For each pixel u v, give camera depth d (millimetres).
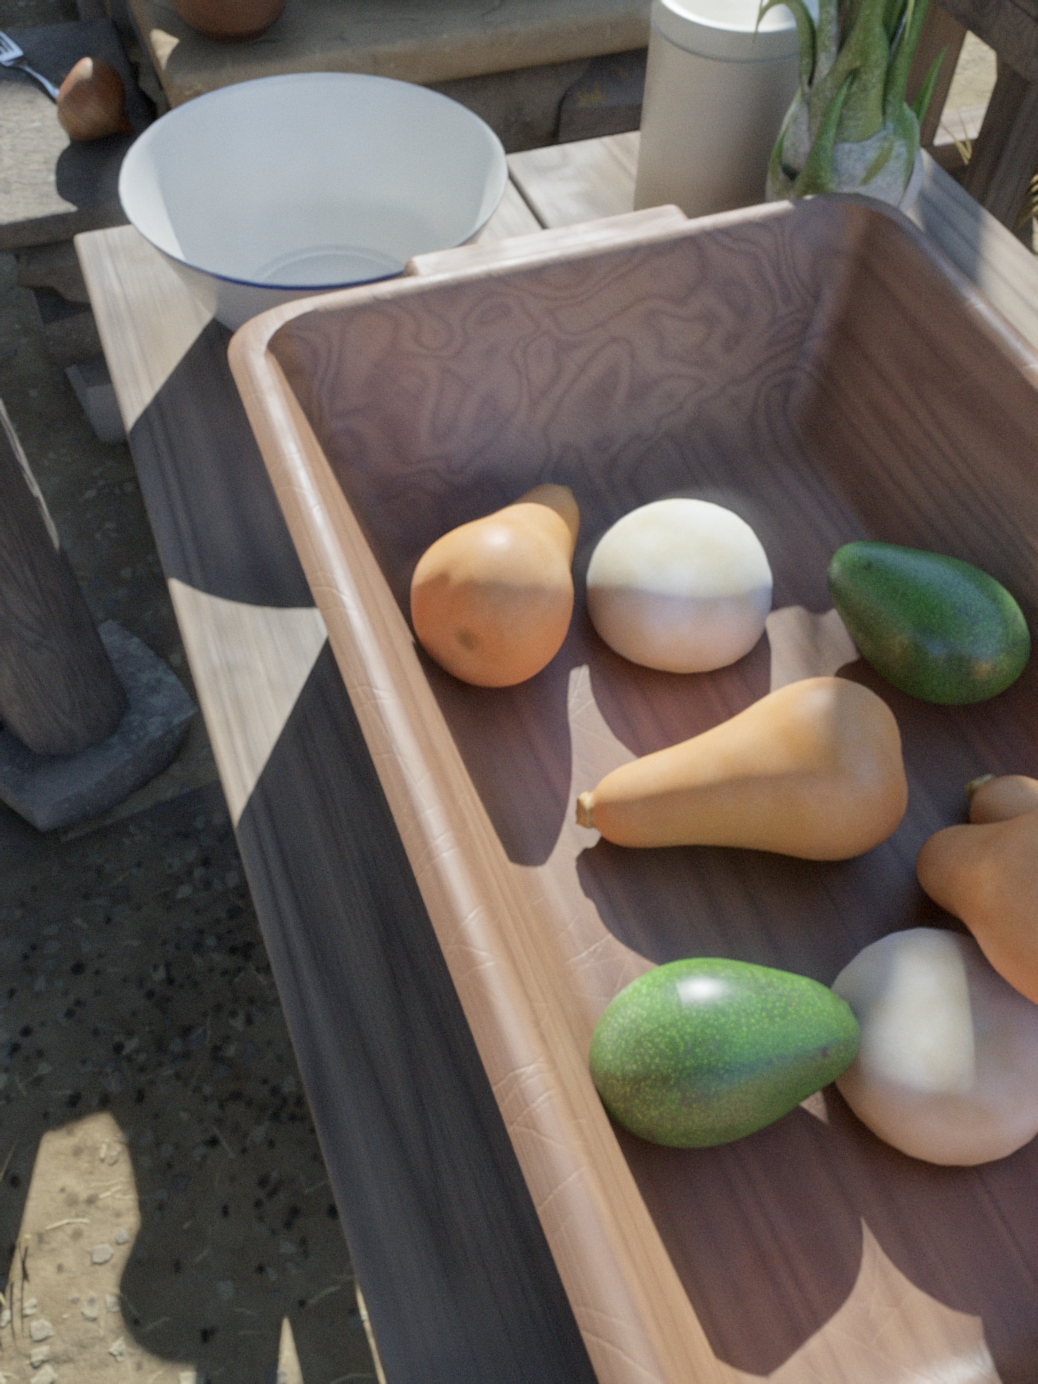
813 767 433
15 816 1150
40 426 1468
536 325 553
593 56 1136
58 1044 1022
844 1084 413
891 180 635
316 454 488
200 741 1205
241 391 493
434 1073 447
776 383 614
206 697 545
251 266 720
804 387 618
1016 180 1304
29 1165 964
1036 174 1796
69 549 1352
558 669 533
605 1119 385
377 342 532
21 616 999
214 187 703
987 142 1287
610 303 560
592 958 454
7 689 1068
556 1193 308
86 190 1183
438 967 472
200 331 697
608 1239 303
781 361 608
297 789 518
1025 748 511
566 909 465
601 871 475
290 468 461
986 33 1218
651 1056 381
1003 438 517
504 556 480
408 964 472
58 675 1068
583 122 1149
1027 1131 397
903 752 511
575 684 529
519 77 1116
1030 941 365
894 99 603
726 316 584
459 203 698
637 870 476
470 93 1108
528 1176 315
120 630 1245
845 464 603
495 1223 417
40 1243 929
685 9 660
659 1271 342
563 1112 323
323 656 560
